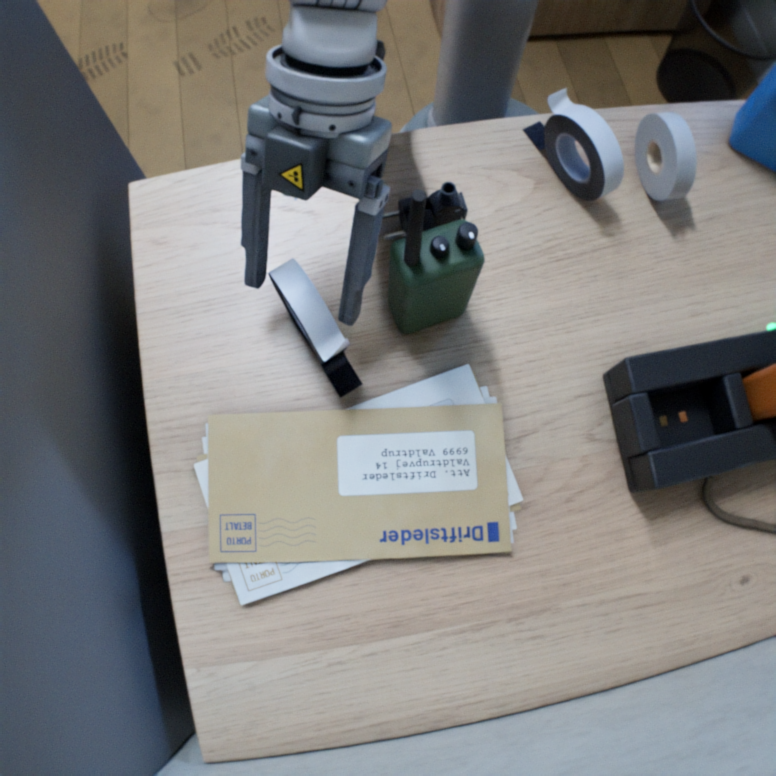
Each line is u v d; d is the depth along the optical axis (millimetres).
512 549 490
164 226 548
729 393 458
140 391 617
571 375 518
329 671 470
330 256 540
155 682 492
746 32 1472
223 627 477
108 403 525
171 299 533
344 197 552
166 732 485
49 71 475
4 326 365
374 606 481
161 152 1434
